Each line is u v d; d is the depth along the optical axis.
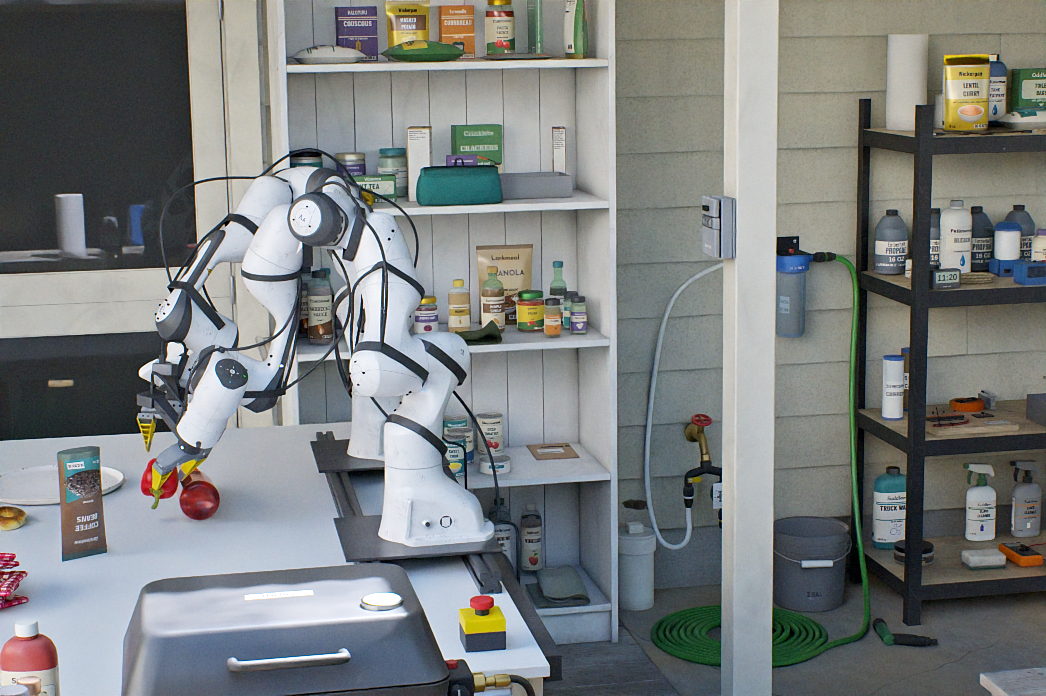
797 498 5.632
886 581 5.393
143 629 2.299
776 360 5.536
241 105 5.064
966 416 5.371
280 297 3.556
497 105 5.186
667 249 5.408
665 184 5.374
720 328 5.490
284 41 4.656
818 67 5.406
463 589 3.300
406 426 3.415
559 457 5.209
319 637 2.310
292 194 3.904
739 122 3.724
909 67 5.279
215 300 5.161
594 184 5.057
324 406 5.236
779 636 5.106
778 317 5.523
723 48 5.343
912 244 5.080
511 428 5.360
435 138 5.167
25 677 2.370
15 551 3.581
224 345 3.774
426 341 3.414
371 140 5.131
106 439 4.542
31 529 3.737
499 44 5.056
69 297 5.079
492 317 5.067
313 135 5.097
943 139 5.010
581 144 5.187
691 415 5.512
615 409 5.005
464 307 5.068
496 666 2.903
